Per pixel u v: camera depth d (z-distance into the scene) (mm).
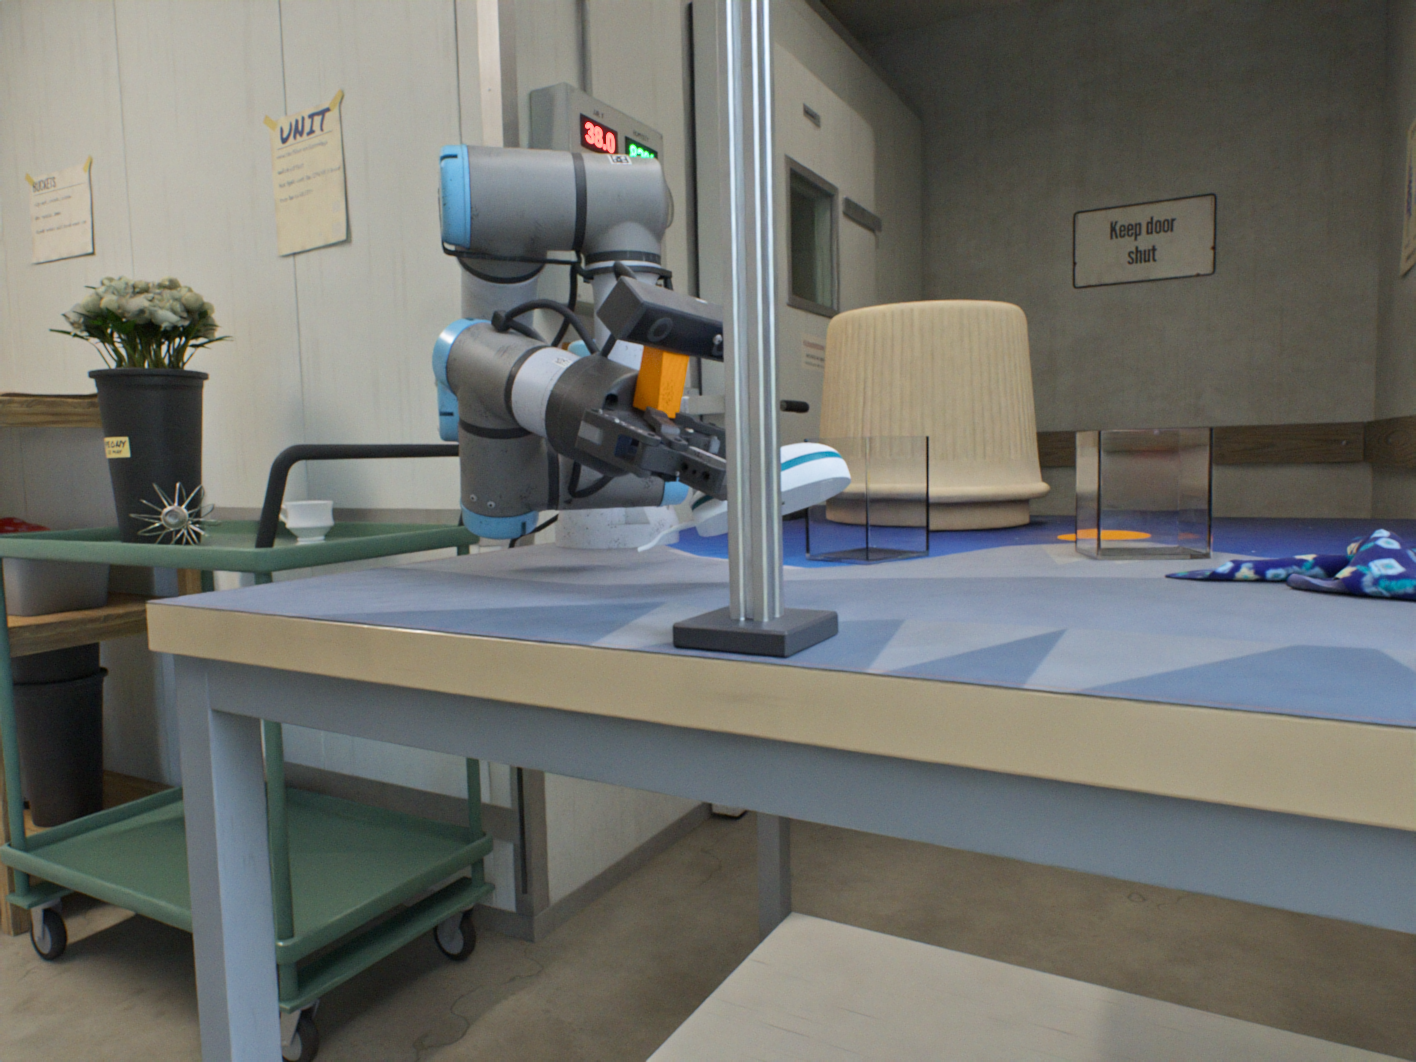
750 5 418
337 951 1550
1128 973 1675
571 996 1647
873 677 383
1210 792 325
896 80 4038
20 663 2065
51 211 2426
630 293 560
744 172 426
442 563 831
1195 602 533
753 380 432
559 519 988
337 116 1906
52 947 1788
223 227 2109
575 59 1897
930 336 1004
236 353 2123
